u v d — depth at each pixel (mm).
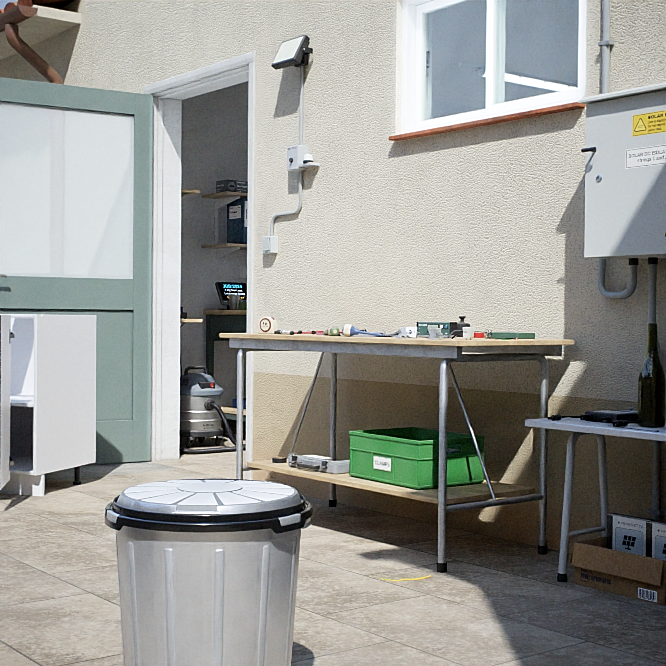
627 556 3357
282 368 5352
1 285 5907
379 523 4524
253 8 5539
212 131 7772
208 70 5844
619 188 3557
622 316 3795
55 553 3902
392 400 4726
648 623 3071
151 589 2167
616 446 3816
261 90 5486
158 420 6410
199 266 7728
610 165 3585
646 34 3716
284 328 5338
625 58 3783
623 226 3545
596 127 3628
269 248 5361
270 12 5424
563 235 3996
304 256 5212
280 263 5363
